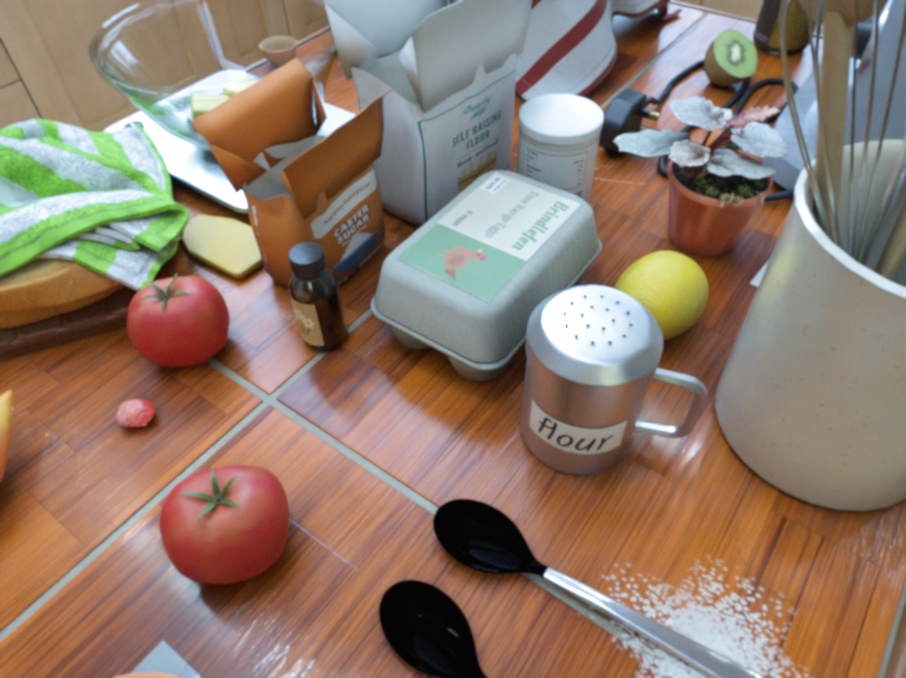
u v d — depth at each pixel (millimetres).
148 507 385
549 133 486
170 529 320
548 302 354
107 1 1843
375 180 492
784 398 342
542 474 394
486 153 545
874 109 496
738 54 682
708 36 787
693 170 490
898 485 349
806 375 323
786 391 339
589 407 342
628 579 350
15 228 438
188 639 334
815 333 307
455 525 369
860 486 350
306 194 422
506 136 558
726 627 333
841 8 265
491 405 428
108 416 429
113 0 1855
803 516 372
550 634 332
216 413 428
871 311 279
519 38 508
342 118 640
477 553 358
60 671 325
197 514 320
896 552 357
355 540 368
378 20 497
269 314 488
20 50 1715
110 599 348
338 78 734
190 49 2100
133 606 346
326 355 460
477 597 345
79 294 450
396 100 476
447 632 330
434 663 319
